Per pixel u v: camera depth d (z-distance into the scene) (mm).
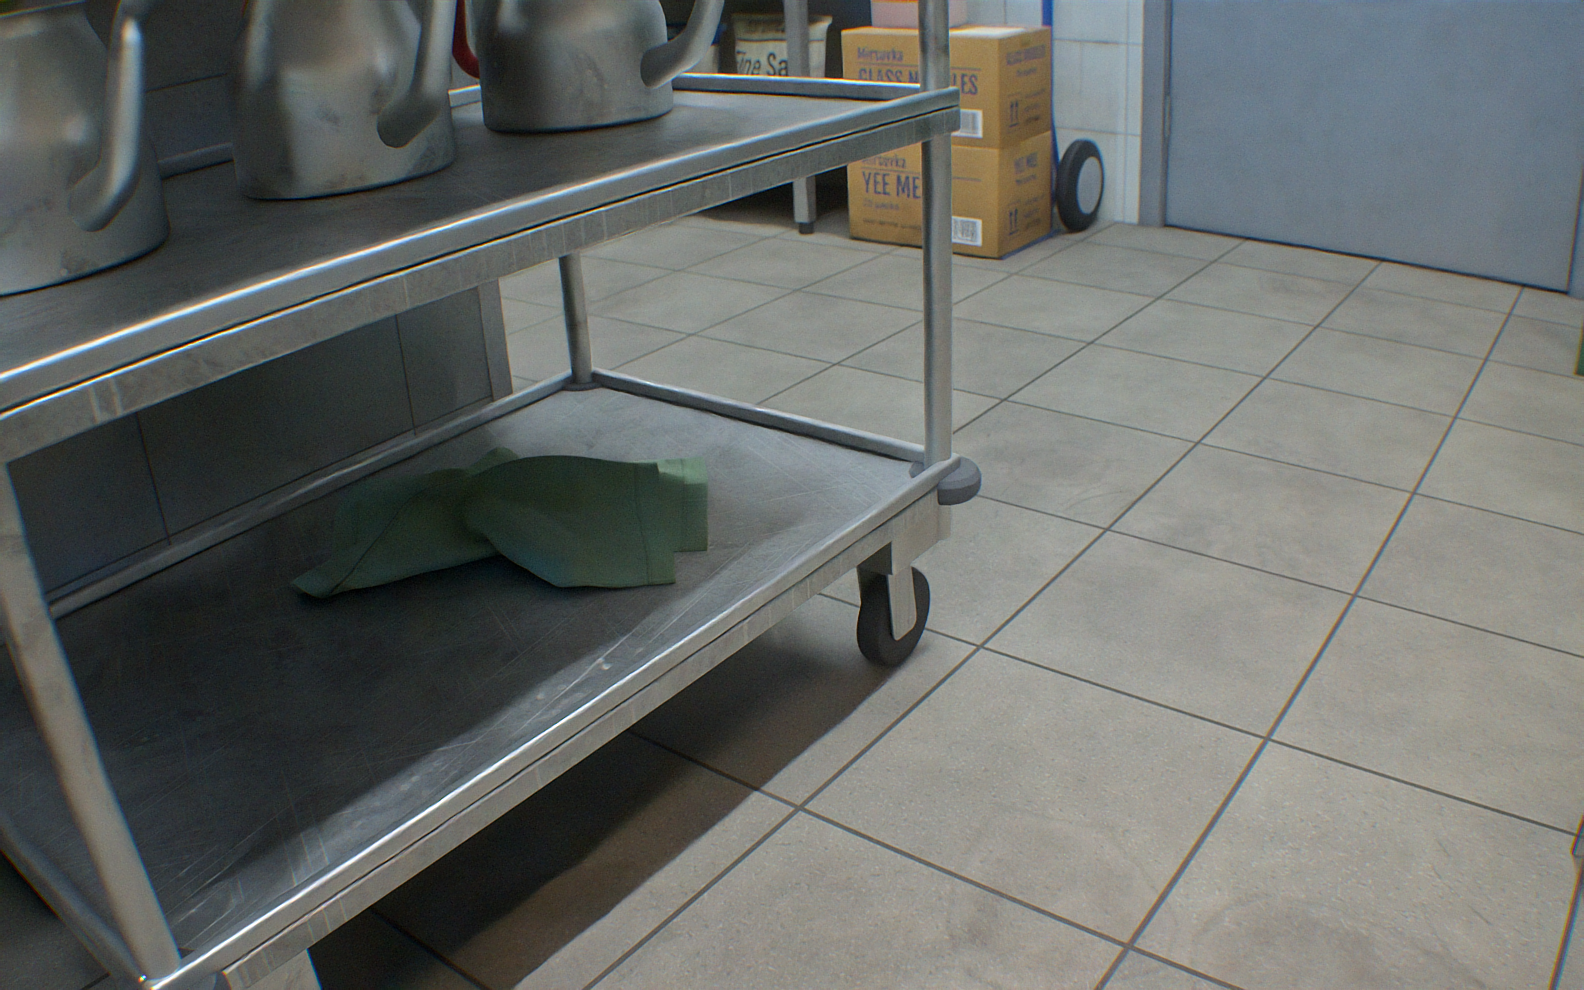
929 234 1066
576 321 1391
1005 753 1108
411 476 1218
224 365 569
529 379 2049
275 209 818
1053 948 891
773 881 978
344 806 768
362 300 624
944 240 1067
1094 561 1410
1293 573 1356
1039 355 2026
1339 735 1089
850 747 1131
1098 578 1376
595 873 995
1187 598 1325
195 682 903
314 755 817
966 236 2559
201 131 1063
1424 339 2031
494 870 1001
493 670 905
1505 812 967
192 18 1026
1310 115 2445
